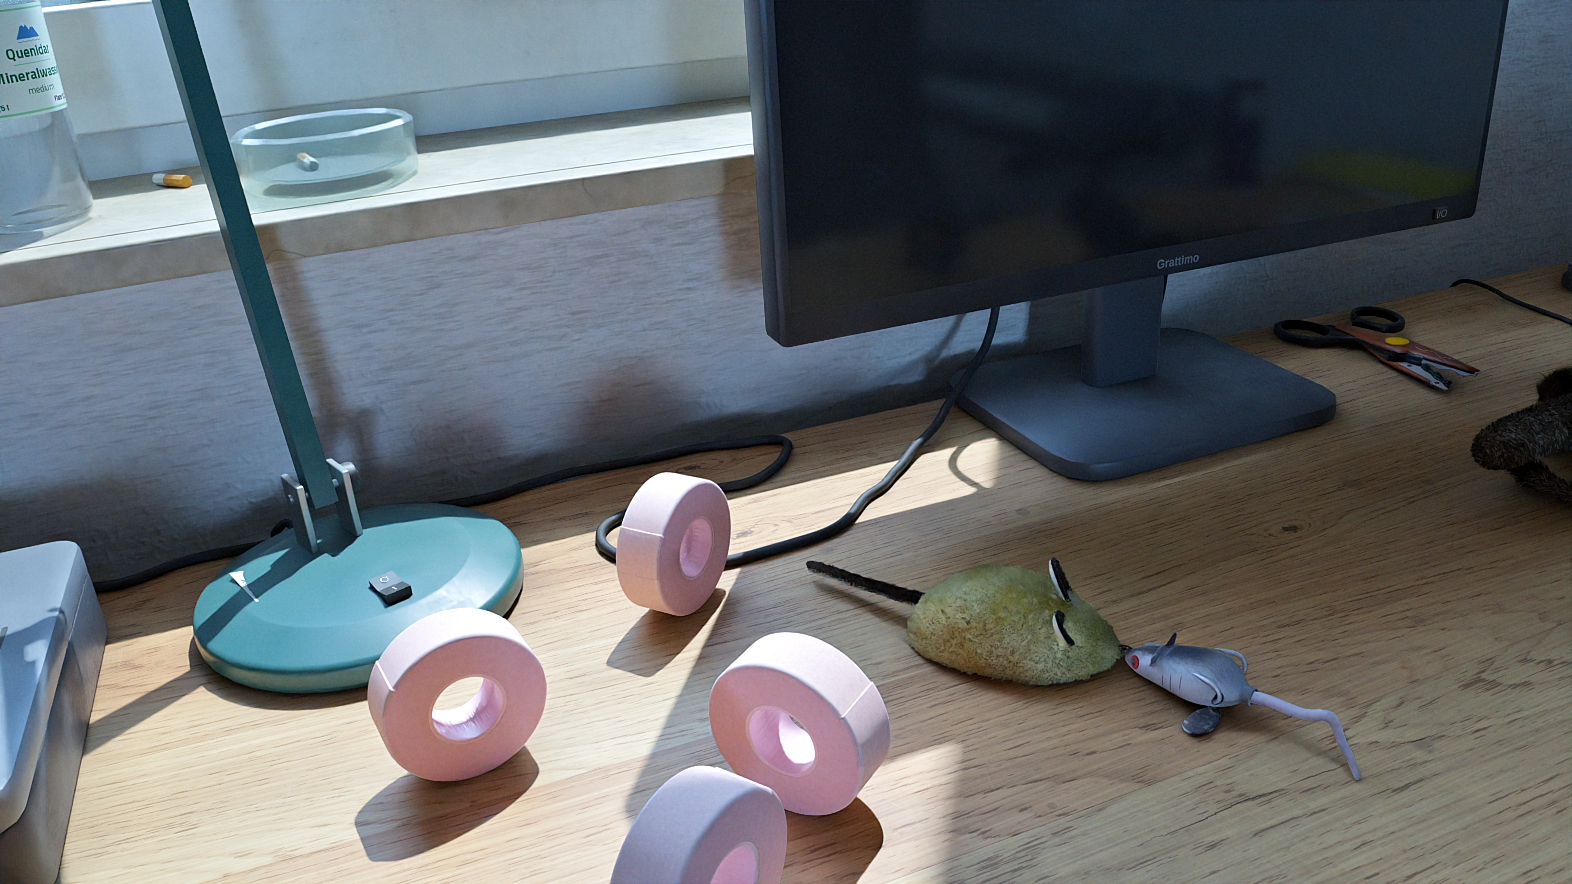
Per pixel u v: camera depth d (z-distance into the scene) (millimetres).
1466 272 1078
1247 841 436
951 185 657
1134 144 694
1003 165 665
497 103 890
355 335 716
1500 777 457
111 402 676
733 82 954
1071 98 666
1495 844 425
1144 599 590
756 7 582
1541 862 415
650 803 376
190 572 666
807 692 434
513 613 610
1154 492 692
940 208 660
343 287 703
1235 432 733
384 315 719
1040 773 478
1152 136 697
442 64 846
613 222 753
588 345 777
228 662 555
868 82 616
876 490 704
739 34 921
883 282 663
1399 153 778
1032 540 649
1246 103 714
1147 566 618
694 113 894
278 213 664
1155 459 714
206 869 451
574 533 685
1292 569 607
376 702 468
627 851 368
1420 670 523
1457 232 1054
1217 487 693
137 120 783
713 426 834
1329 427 759
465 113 883
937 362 887
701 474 747
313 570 605
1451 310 948
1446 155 796
